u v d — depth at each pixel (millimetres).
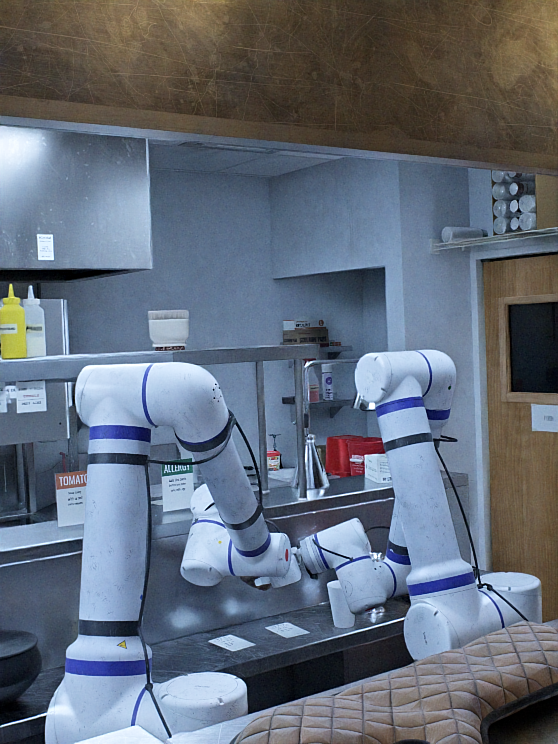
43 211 4227
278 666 2554
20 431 4335
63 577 2514
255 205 6019
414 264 5146
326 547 2502
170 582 2695
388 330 5215
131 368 1824
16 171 4155
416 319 5157
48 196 4239
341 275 6413
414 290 5147
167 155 5183
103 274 4800
